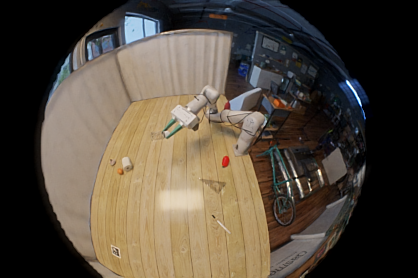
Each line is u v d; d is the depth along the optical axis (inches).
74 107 13.24
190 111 20.01
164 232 17.98
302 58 95.46
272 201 52.86
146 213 20.05
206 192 24.00
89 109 20.21
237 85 144.56
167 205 21.73
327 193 48.03
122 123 37.66
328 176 55.81
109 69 24.98
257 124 19.87
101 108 26.51
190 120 19.10
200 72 41.41
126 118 39.54
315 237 18.00
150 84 42.59
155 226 18.54
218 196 23.48
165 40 26.99
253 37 176.18
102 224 15.36
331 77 117.32
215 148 31.43
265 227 18.48
